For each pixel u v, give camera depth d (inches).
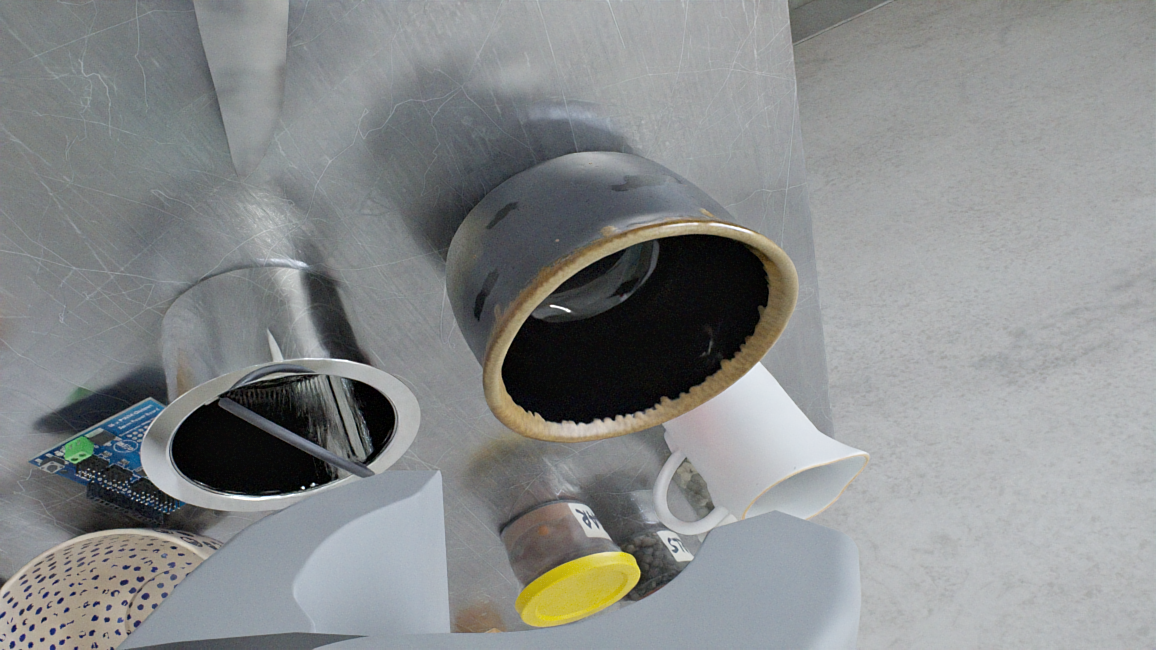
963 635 23.64
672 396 12.21
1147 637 22.33
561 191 9.98
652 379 12.52
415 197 11.35
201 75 9.02
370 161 10.65
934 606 24.41
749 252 10.80
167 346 10.51
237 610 4.19
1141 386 27.38
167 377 10.16
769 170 13.73
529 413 11.01
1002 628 23.48
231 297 10.46
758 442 13.80
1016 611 23.69
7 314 10.28
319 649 3.85
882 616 24.62
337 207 10.98
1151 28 40.06
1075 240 32.37
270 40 8.89
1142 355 28.15
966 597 24.33
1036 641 23.01
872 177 38.24
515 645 3.88
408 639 3.93
